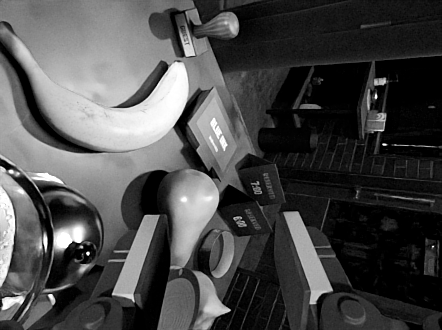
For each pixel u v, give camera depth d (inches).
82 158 10.15
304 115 113.47
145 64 12.18
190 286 10.20
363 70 124.26
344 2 51.33
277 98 115.29
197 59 14.97
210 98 14.96
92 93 10.29
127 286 2.81
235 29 12.41
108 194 11.13
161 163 13.37
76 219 7.33
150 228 3.67
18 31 8.22
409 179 80.65
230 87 86.39
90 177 10.46
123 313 2.50
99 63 10.43
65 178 9.69
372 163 89.29
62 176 9.60
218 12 73.74
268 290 73.33
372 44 49.75
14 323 2.40
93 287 10.83
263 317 69.21
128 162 11.82
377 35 48.83
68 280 7.30
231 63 65.53
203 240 16.36
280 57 59.18
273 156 106.06
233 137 17.08
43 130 9.00
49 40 8.94
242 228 18.90
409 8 46.54
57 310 9.73
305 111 99.36
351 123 104.49
